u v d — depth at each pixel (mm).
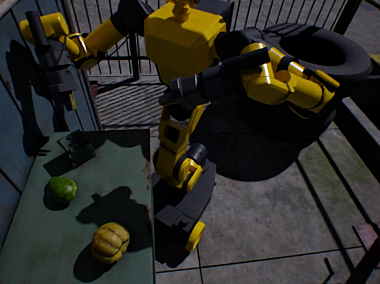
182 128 1153
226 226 1727
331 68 1815
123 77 2891
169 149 1253
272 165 2132
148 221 681
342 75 1770
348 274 1553
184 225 1484
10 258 589
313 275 1538
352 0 2462
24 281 558
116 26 903
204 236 1668
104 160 814
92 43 940
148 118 2435
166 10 841
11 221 667
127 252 621
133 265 601
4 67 655
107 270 589
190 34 765
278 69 716
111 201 715
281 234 1712
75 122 1251
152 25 808
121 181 763
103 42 937
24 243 616
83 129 1366
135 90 2733
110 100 2586
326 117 2234
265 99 552
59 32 707
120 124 2352
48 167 779
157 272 1500
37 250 607
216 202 1852
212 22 793
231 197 1890
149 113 2486
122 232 579
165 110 1159
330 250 1656
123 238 573
